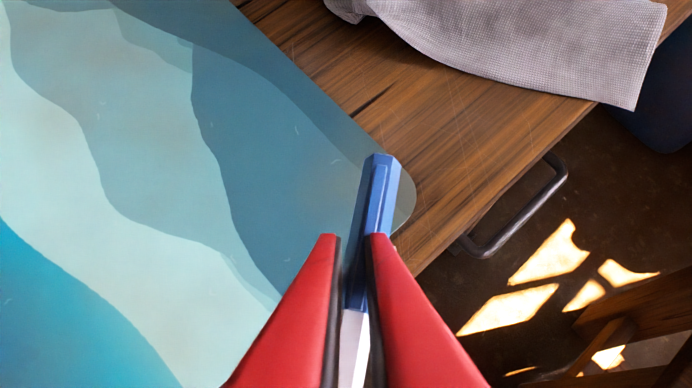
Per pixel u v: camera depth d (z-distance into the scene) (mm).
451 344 65
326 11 289
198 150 244
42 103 251
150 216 230
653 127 1186
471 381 57
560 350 1033
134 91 256
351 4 277
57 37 268
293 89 261
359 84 269
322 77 270
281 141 248
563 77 275
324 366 62
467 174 250
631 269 1110
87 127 247
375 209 120
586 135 1247
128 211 230
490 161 254
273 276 221
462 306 1062
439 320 72
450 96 269
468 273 1091
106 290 215
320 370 62
